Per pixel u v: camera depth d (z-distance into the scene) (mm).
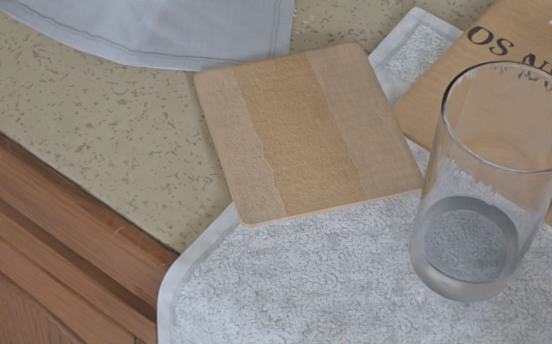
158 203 589
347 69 651
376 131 622
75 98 631
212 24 674
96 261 700
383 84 650
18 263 794
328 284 560
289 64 653
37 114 621
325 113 628
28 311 864
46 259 750
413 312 553
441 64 659
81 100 630
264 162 602
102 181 595
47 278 775
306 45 671
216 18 678
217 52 660
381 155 611
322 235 579
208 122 620
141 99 634
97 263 701
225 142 610
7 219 749
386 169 605
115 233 576
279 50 664
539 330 552
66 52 653
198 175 603
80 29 657
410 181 601
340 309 551
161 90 640
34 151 605
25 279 808
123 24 654
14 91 631
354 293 558
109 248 589
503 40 677
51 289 785
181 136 619
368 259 571
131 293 719
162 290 563
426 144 619
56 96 631
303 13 689
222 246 569
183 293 556
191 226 581
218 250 567
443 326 549
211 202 592
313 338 539
